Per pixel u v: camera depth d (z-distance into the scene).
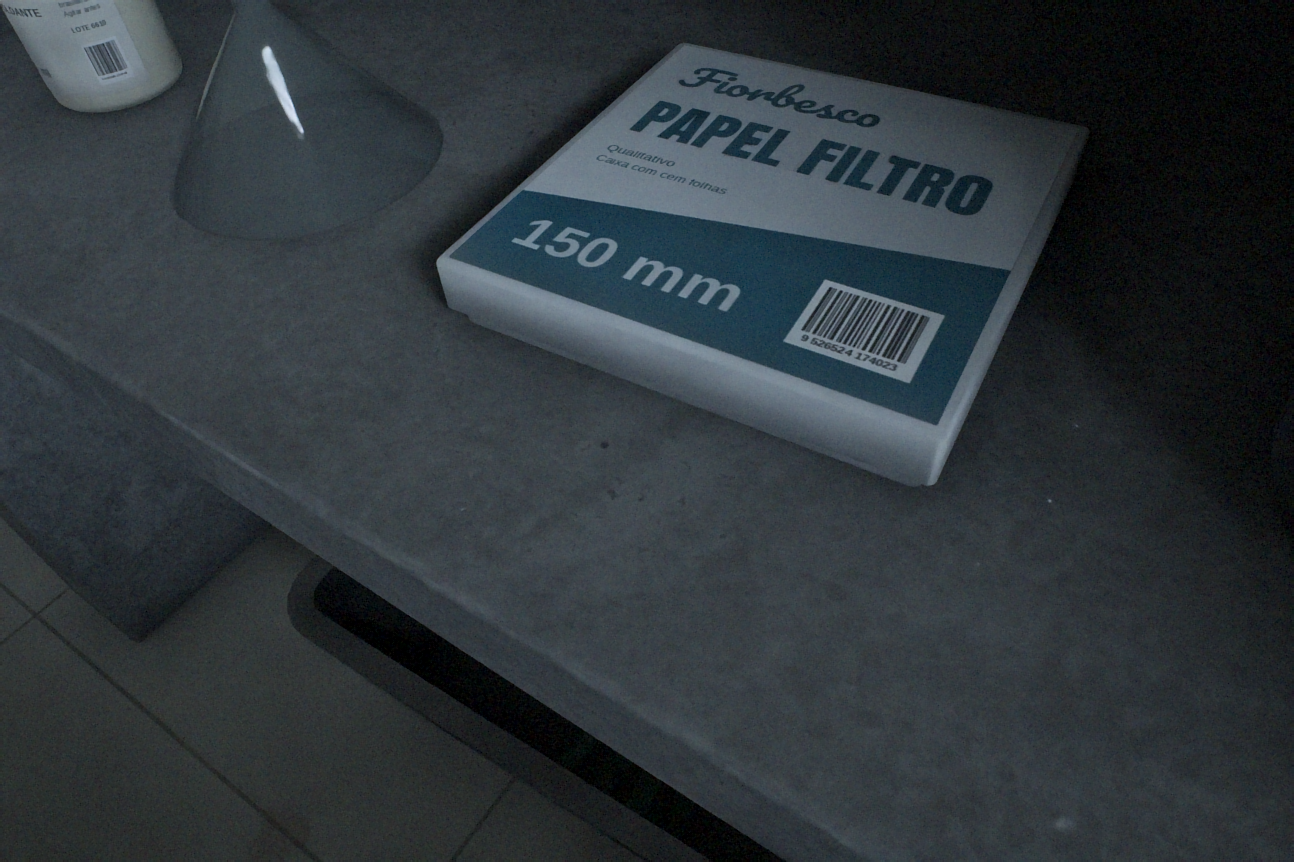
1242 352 0.285
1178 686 0.213
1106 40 0.426
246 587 0.799
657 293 0.277
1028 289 0.311
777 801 0.204
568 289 0.280
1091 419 0.270
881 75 0.415
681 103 0.353
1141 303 0.303
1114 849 0.190
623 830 0.488
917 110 0.339
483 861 0.633
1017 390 0.280
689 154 0.328
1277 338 0.288
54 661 0.760
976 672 0.219
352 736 0.700
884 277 0.276
